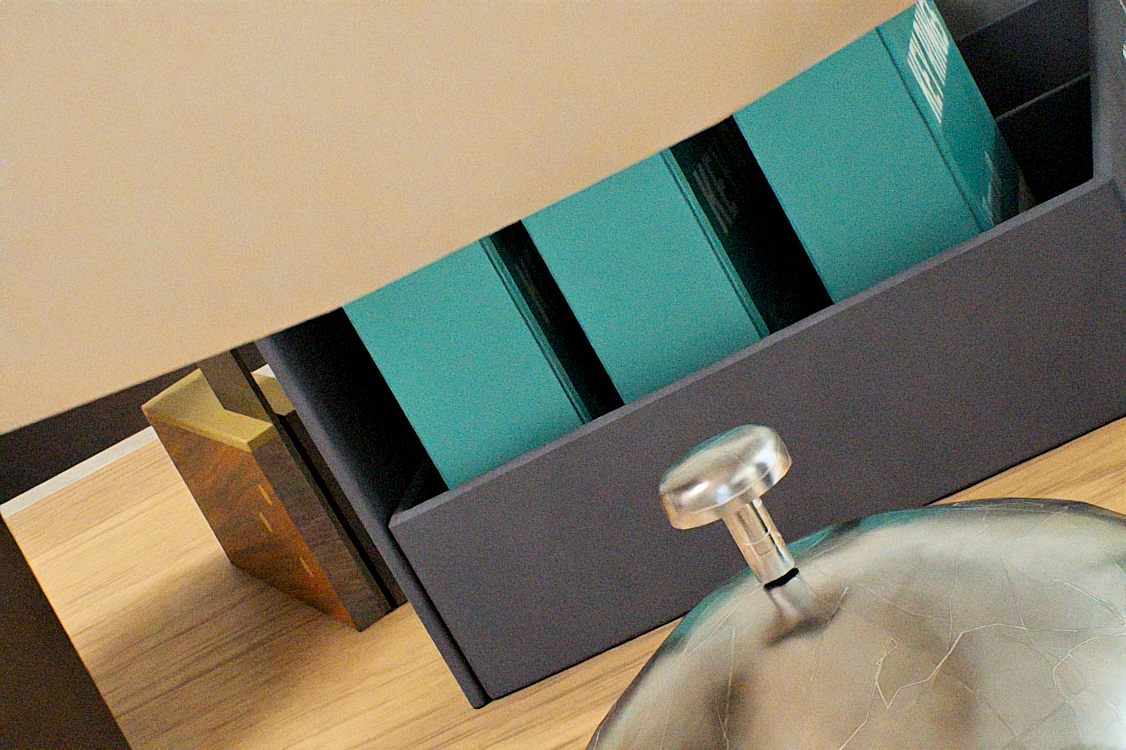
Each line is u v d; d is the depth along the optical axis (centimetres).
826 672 25.1
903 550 26.2
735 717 25.4
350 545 52.4
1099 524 26.6
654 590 43.9
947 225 42.1
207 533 67.1
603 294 43.2
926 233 42.2
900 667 24.9
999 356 41.7
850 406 42.3
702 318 43.0
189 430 56.9
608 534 43.7
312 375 44.4
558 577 44.1
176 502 72.2
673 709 26.1
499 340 43.6
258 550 58.0
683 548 43.6
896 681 24.8
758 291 43.4
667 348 43.3
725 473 25.9
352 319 43.8
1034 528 26.4
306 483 52.2
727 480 25.9
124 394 256.6
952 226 42.1
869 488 42.7
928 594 25.5
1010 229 41.0
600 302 43.3
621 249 42.9
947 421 42.2
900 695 24.6
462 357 43.7
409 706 47.3
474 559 44.3
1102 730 24.2
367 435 45.4
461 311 43.5
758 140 42.1
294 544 53.5
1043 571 25.6
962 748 24.1
